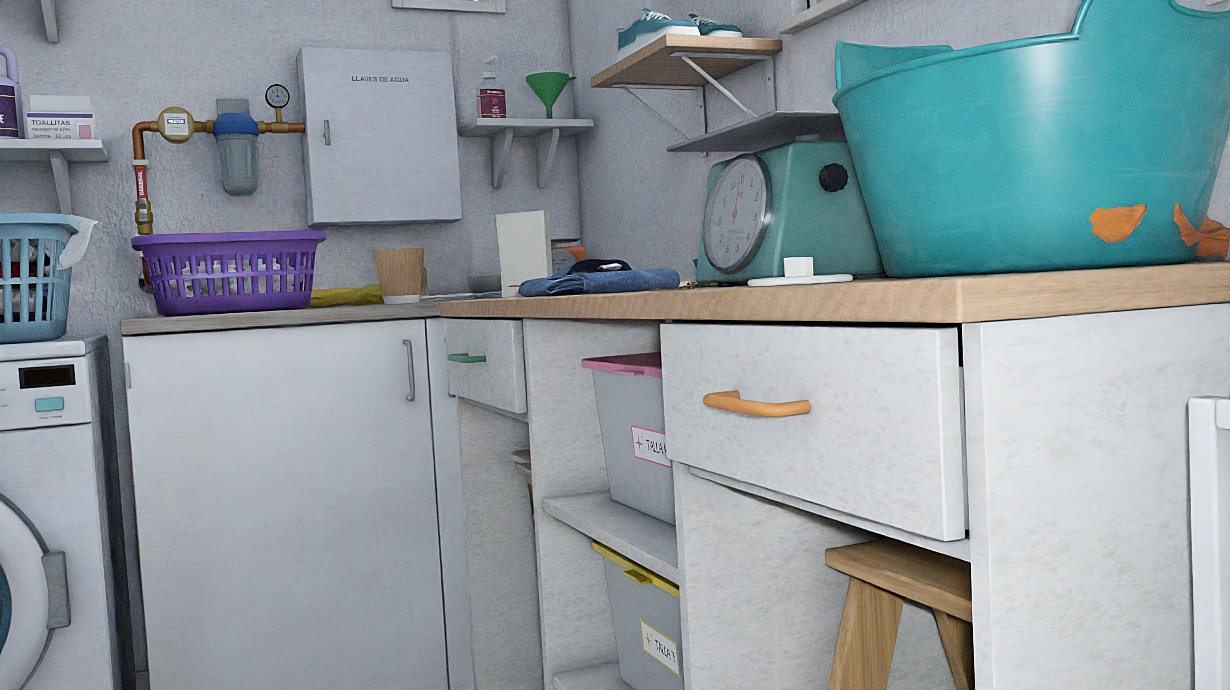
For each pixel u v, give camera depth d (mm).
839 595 1141
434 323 2039
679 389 1011
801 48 1727
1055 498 673
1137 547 703
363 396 1990
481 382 1694
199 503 1882
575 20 2661
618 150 2465
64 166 2185
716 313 923
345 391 1977
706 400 877
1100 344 685
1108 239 808
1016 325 656
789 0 1750
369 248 2523
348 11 2487
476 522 1940
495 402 1624
